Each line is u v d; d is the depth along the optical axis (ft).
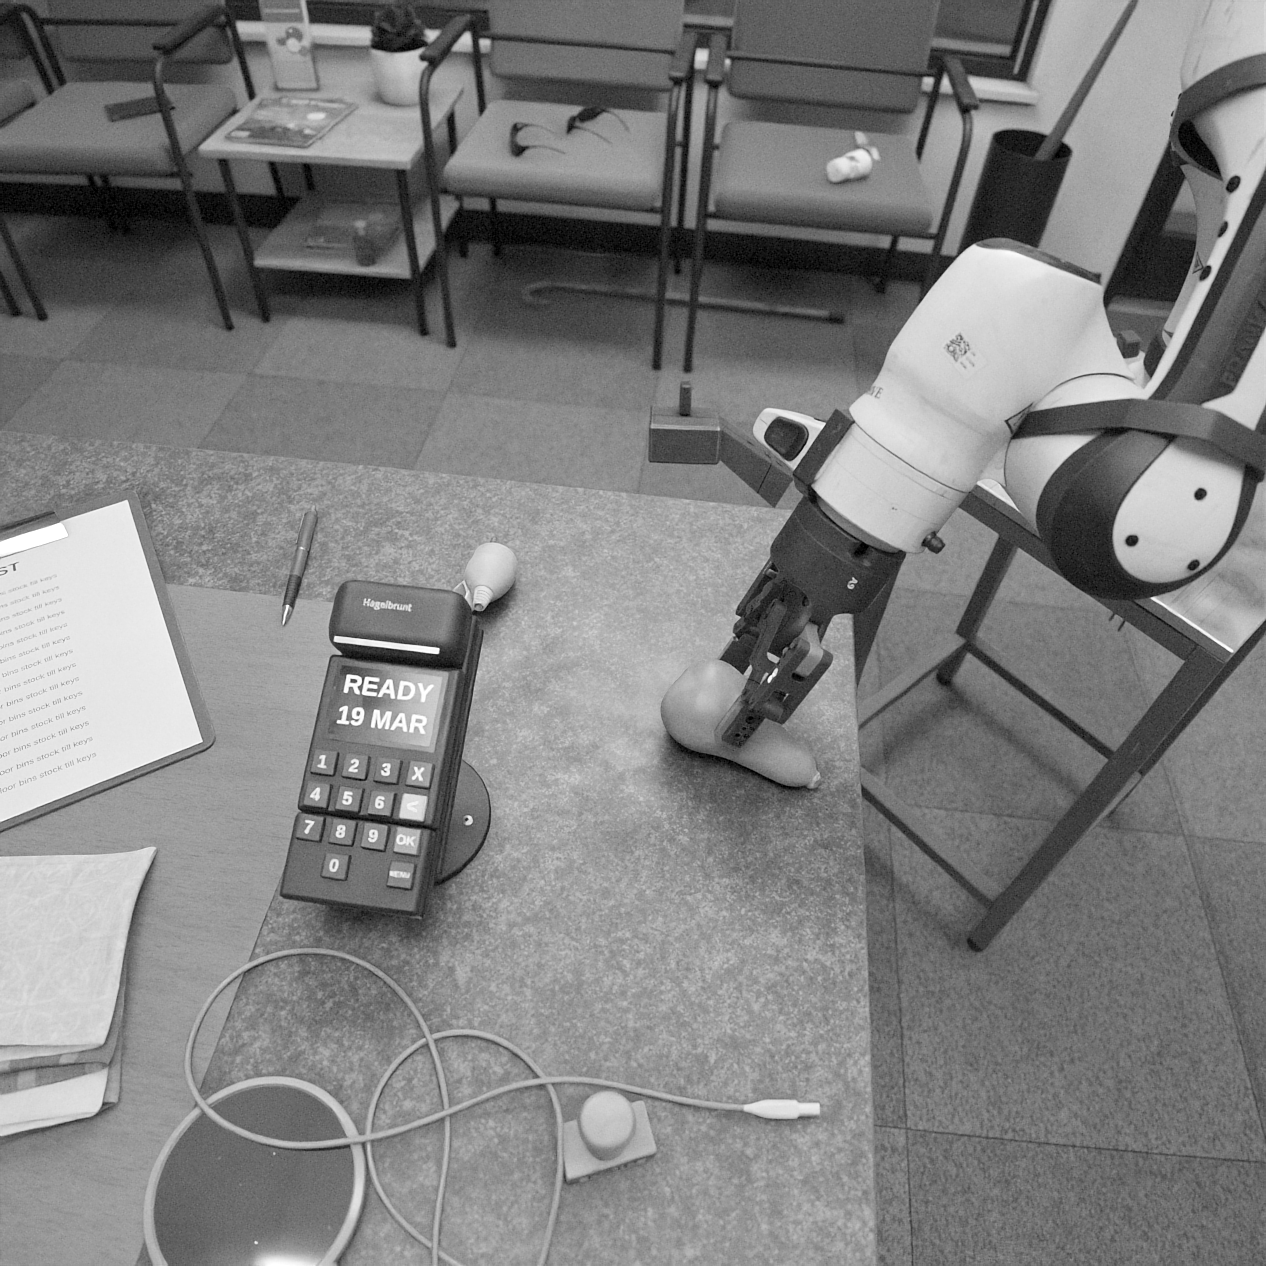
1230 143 1.342
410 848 1.667
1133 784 4.508
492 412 7.013
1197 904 4.565
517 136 6.814
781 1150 1.616
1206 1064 4.041
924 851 4.302
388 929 1.856
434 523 2.648
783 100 7.108
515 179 6.421
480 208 8.553
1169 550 1.429
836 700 2.288
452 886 1.924
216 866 1.924
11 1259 1.436
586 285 8.190
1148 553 1.436
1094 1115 3.890
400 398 7.089
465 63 7.580
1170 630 2.722
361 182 8.475
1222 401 1.361
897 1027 4.122
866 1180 1.587
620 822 2.041
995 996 4.229
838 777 2.140
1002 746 5.168
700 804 2.079
